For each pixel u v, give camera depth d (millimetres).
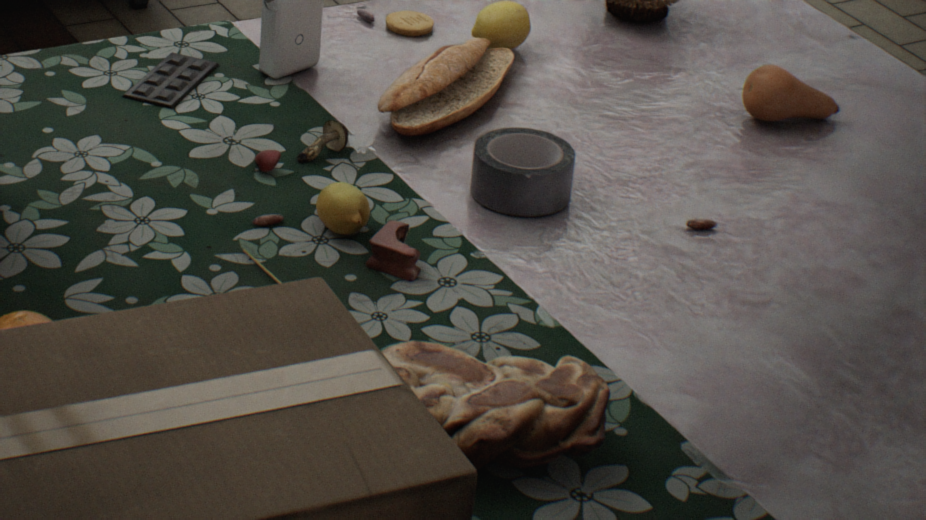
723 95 2467
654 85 2482
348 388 1471
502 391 1745
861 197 2245
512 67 2506
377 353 1517
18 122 2295
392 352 1788
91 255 2044
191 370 1482
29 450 1378
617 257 2101
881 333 1985
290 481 1367
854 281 2076
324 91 2417
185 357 1497
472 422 1711
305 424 1429
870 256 2125
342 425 1430
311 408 1447
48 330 1518
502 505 1706
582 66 2521
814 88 2406
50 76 2407
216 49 2502
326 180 2215
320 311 1566
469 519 1404
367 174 2233
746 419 1841
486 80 2416
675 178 2266
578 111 2406
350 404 1454
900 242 2155
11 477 1350
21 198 2140
